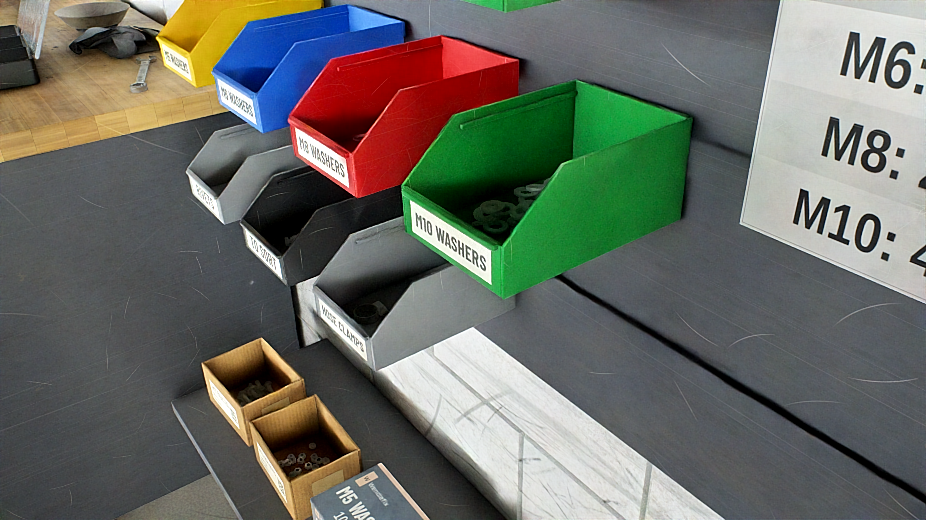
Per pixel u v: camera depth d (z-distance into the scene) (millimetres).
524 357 881
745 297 591
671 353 661
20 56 1338
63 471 1363
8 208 1136
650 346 680
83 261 1234
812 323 549
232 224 1366
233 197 1025
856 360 530
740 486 661
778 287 563
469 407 1062
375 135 642
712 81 553
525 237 504
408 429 1235
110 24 1595
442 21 803
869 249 483
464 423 1091
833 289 527
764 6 502
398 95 639
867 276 490
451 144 593
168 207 1283
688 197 606
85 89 1254
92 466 1393
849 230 490
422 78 794
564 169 500
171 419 1454
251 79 893
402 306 739
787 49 485
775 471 623
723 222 586
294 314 1580
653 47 587
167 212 1285
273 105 792
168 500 1662
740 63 530
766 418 597
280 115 801
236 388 1326
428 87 654
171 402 1306
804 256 537
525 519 1032
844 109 467
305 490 1057
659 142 549
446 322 785
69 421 1331
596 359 771
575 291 744
